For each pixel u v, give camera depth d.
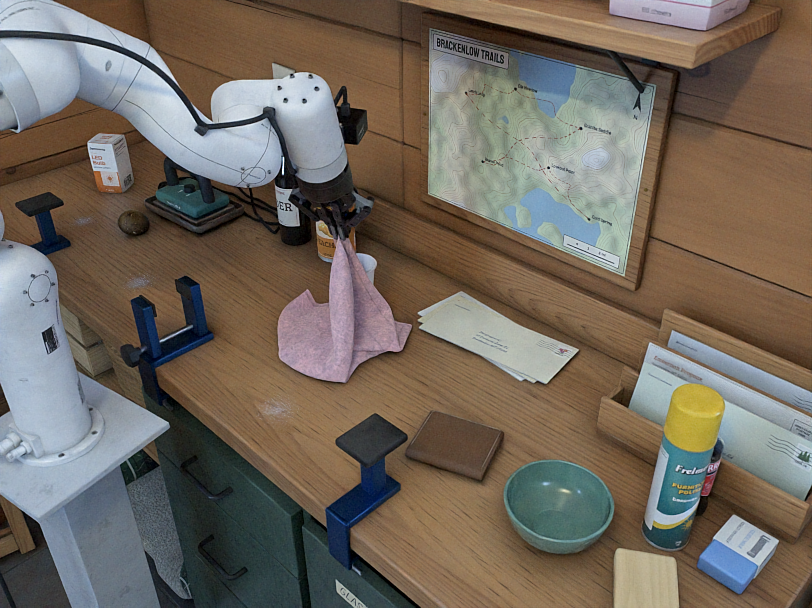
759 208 1.013
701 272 1.109
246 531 1.307
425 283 1.454
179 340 1.294
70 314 1.702
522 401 1.181
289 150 1.016
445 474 1.060
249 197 1.743
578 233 1.216
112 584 1.274
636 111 1.063
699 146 1.037
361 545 0.980
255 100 0.962
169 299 1.416
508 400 1.183
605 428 1.106
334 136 1.006
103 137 1.738
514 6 0.911
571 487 1.006
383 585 1.046
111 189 1.770
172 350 1.272
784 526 0.958
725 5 0.828
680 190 1.082
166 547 1.996
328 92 0.964
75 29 0.810
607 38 0.842
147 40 1.933
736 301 1.088
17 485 1.075
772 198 0.996
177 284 1.266
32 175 1.859
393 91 1.403
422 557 0.949
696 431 0.849
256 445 1.108
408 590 0.938
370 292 1.288
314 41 1.501
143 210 1.704
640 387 1.085
